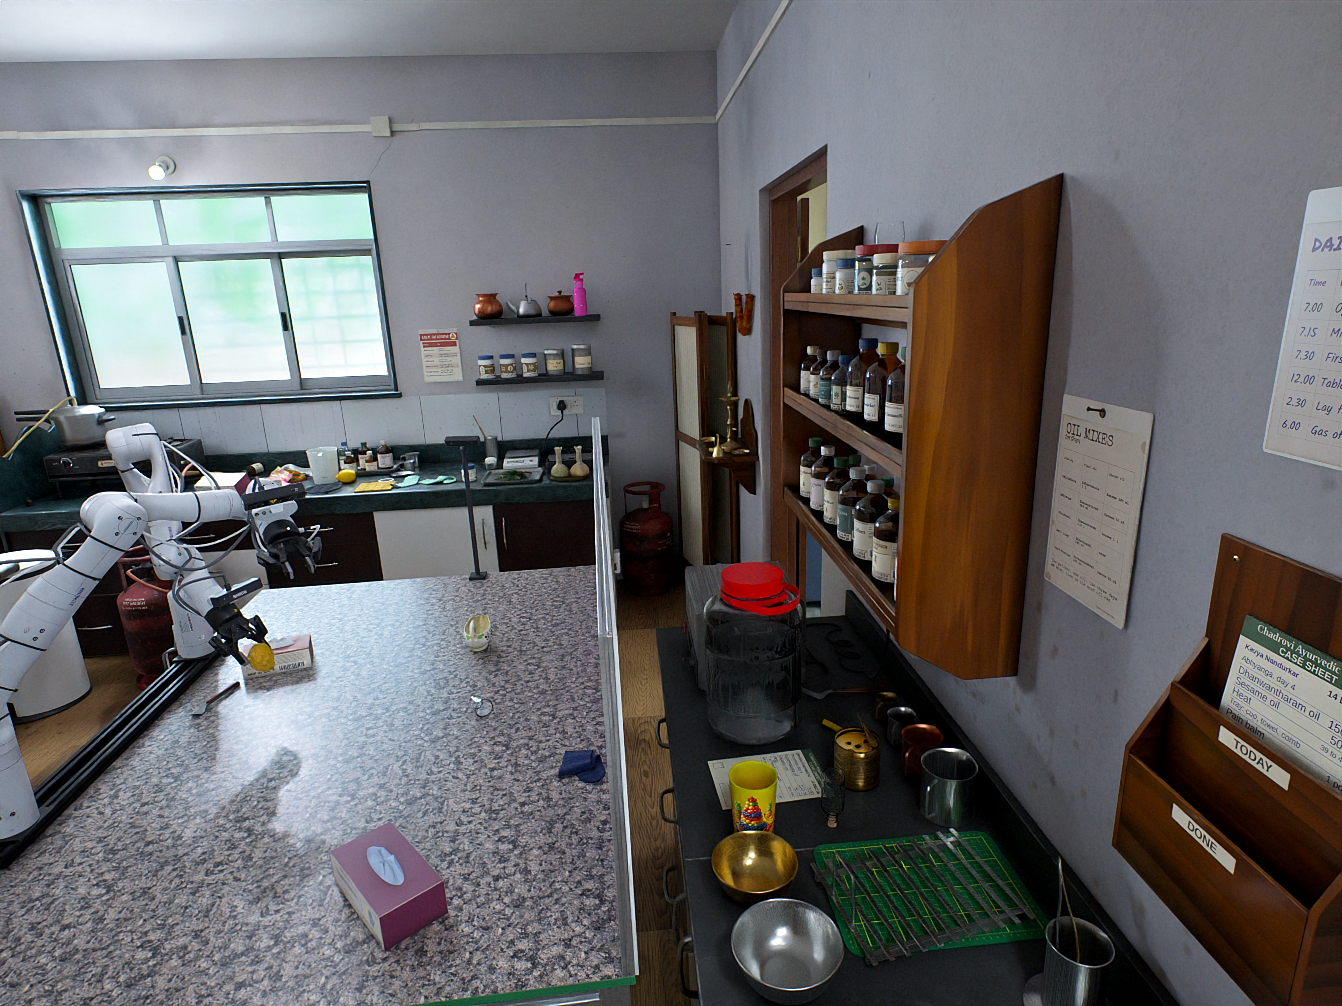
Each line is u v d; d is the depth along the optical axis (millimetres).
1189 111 801
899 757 1498
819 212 4325
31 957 1286
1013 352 1085
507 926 1313
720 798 1396
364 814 1612
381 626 2532
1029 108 1102
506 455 4325
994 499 1143
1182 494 843
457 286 4270
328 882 1427
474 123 4048
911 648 1198
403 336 4317
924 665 1627
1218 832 711
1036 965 1036
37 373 4209
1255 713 734
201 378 4437
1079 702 1062
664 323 4417
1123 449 930
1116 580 956
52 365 4205
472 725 1930
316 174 4062
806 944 1068
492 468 4267
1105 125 936
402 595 2789
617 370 4466
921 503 1135
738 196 3632
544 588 2804
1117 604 956
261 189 4132
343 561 3950
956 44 1316
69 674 3508
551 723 1925
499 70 4003
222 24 3410
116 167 3976
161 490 1971
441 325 4318
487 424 4485
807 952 1061
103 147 3947
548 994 1199
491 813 1600
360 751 1837
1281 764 678
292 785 1717
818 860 1235
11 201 3977
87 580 1540
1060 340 1058
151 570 3594
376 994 1194
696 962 1061
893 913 1126
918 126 1496
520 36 3719
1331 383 652
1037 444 1125
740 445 3674
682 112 4129
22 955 1291
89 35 3484
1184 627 851
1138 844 826
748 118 3265
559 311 4185
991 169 1221
